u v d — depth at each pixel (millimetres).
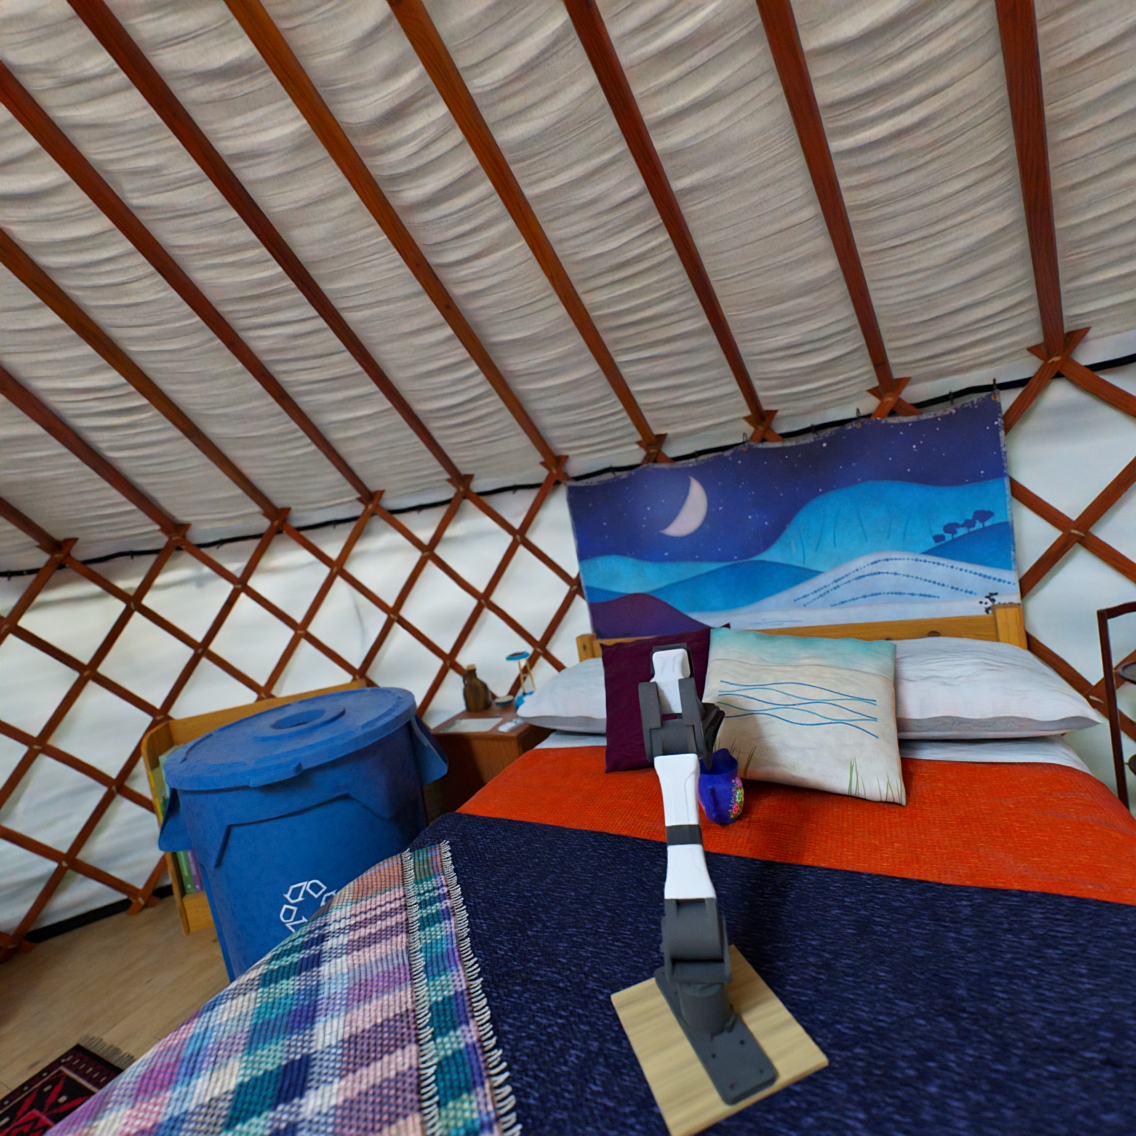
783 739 1285
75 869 2299
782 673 1390
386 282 1482
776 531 1952
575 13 928
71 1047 1703
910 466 1765
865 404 1922
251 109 1092
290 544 2509
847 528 1849
